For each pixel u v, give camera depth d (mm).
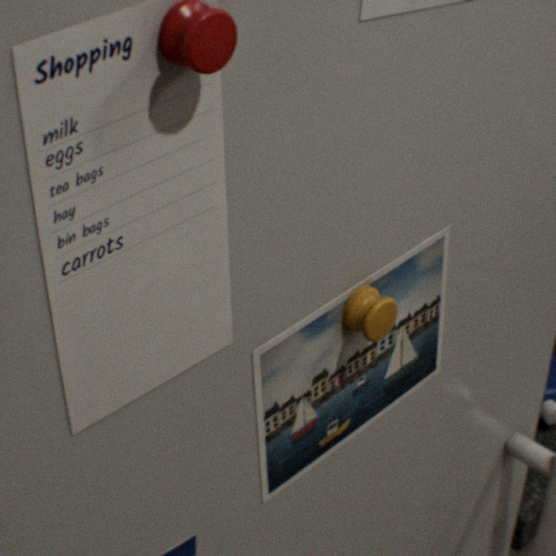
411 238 560
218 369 489
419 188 546
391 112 503
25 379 405
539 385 766
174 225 429
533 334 721
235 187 447
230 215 452
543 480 944
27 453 422
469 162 571
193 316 460
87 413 437
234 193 448
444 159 552
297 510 591
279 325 508
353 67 470
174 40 381
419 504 702
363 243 530
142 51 381
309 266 506
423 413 651
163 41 382
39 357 406
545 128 618
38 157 367
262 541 578
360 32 463
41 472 432
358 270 537
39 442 424
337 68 462
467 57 530
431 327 613
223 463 522
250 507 555
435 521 733
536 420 790
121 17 368
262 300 491
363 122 491
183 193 426
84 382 429
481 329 661
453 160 559
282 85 442
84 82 368
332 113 472
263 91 435
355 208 514
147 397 461
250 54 421
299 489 583
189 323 460
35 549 448
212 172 433
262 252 477
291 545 603
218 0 397
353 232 521
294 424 552
